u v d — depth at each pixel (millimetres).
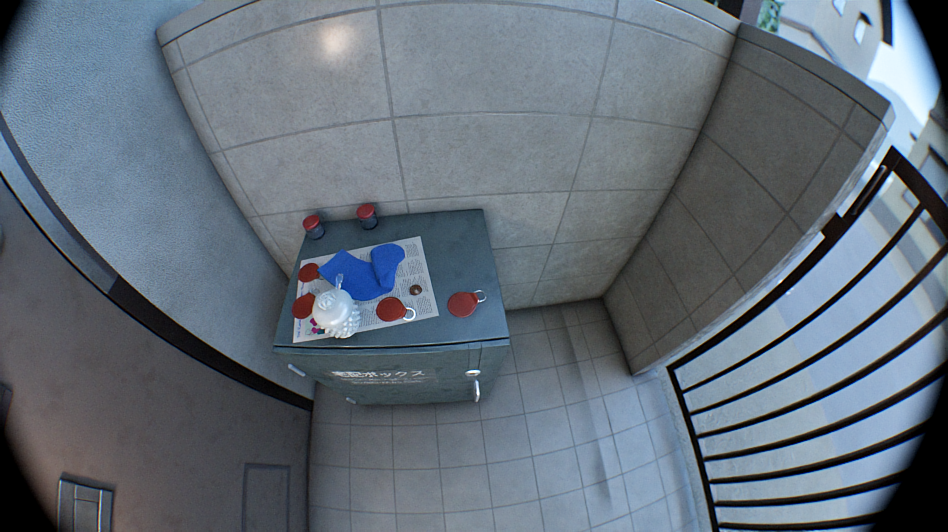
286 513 482
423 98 484
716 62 413
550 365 989
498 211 724
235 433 440
